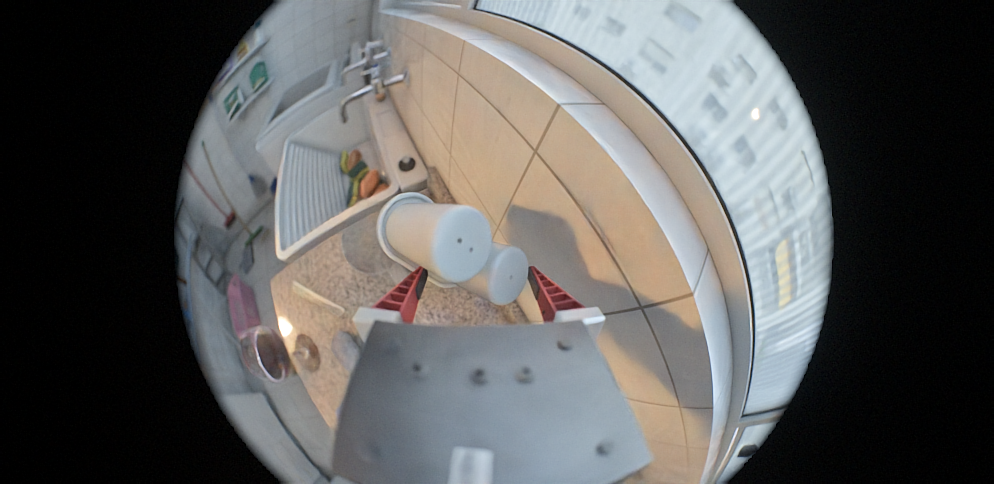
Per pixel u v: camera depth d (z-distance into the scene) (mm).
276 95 446
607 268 154
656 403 138
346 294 355
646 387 151
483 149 235
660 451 128
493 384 58
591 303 190
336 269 366
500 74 148
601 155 116
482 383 58
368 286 376
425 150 462
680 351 105
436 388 54
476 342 76
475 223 123
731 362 81
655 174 121
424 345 71
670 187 122
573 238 176
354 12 381
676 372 110
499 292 148
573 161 138
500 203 261
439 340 75
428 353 68
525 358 70
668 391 121
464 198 367
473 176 293
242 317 547
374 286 379
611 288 159
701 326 86
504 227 282
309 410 584
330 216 576
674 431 106
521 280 165
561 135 135
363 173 708
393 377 55
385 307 113
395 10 310
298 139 495
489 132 208
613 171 114
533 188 192
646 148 133
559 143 140
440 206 121
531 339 79
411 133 525
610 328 178
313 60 504
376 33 507
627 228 123
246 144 432
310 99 465
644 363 147
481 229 127
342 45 587
